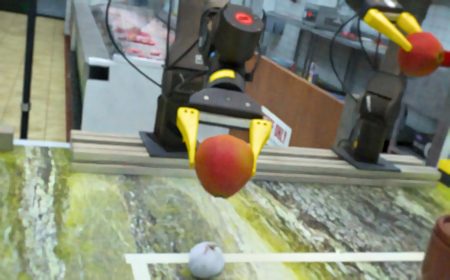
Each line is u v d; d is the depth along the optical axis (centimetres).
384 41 539.2
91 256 65.4
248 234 80.0
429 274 60.1
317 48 678.9
